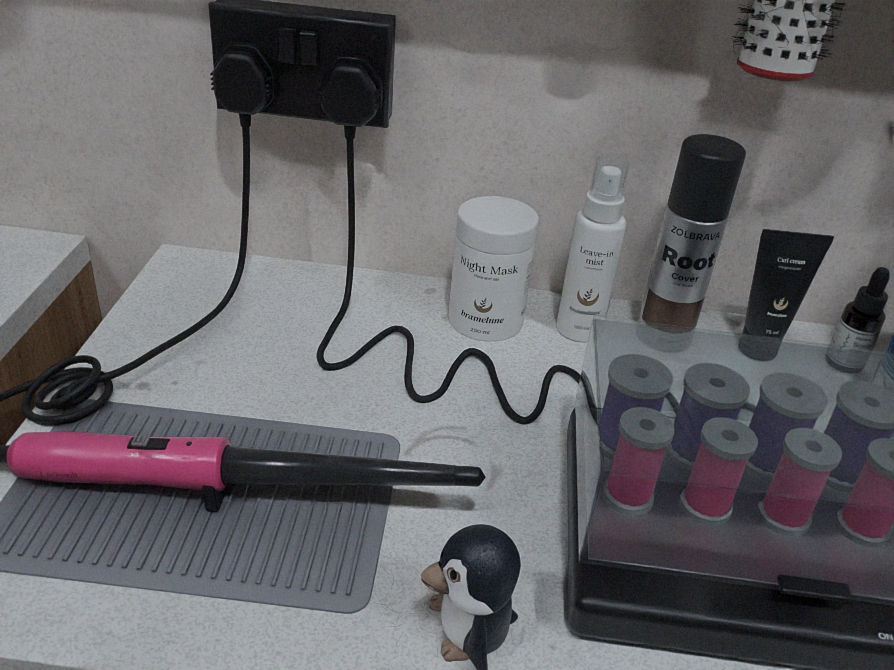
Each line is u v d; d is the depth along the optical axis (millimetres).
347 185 792
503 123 743
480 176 773
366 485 600
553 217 788
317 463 555
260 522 566
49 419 620
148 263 817
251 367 701
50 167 814
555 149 751
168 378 682
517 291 734
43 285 781
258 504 579
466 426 662
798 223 767
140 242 851
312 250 835
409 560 553
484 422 668
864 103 701
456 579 468
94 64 751
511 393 699
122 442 561
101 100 770
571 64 708
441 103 738
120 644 489
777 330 743
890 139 716
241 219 758
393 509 587
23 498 565
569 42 698
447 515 587
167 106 766
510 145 753
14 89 773
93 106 774
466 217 711
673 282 722
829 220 762
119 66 750
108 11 724
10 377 745
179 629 499
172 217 831
